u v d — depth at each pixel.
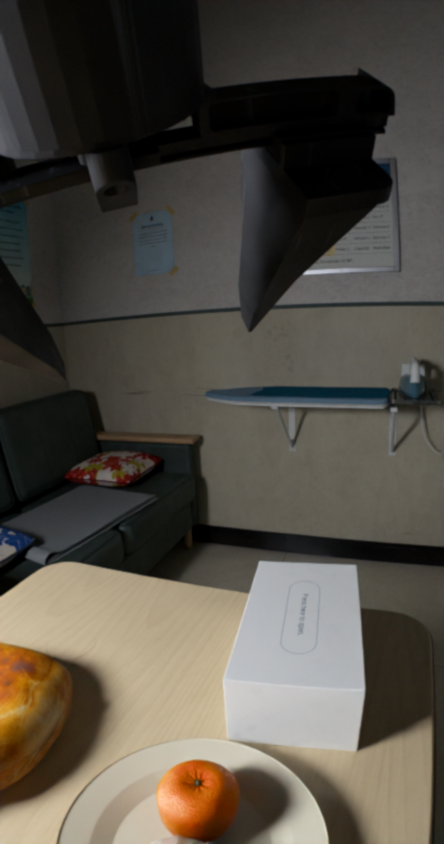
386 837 0.265
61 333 2.304
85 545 1.435
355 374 1.873
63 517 1.614
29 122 0.079
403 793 0.300
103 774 0.320
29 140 0.083
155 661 0.482
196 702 0.420
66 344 2.334
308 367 1.935
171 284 2.044
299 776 0.329
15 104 0.075
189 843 0.241
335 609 0.436
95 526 1.523
